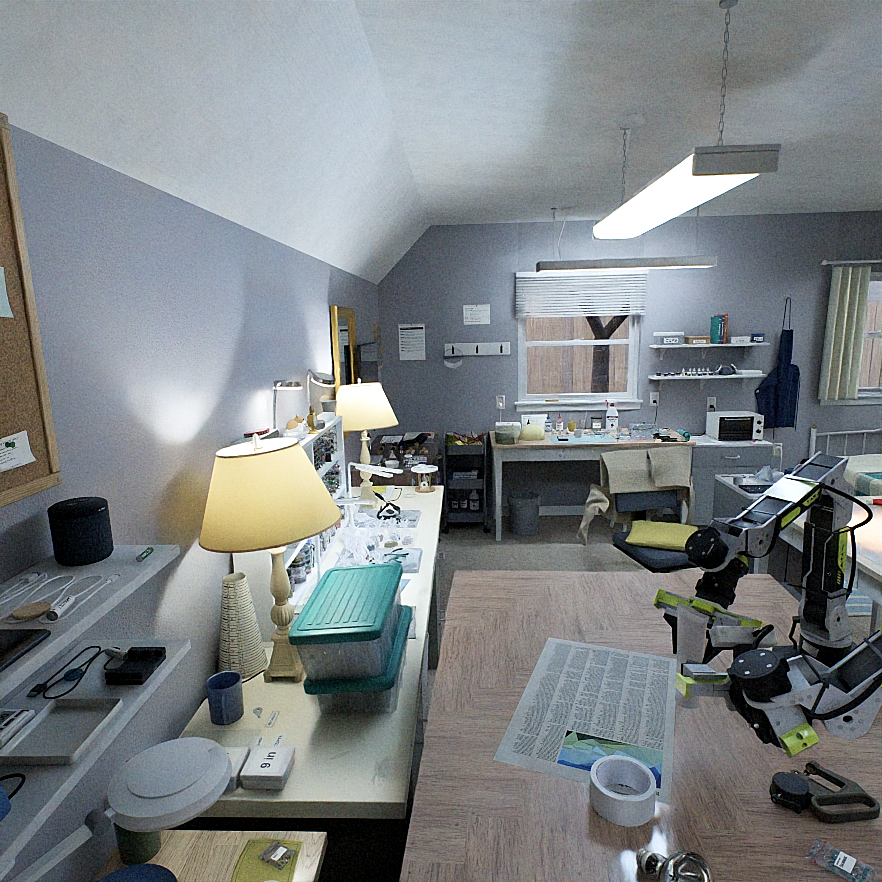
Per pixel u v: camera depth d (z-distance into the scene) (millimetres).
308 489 1503
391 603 1523
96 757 820
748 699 806
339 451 2864
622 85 2067
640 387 5087
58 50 926
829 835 910
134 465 1297
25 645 717
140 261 1336
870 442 5100
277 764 1271
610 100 2206
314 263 2902
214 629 1689
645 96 2175
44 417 1000
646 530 3360
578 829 932
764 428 5094
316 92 1684
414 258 4958
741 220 4804
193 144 1399
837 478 1170
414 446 4310
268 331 2202
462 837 923
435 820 956
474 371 5116
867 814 919
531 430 4708
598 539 4715
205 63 1220
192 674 1551
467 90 2075
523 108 2265
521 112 2308
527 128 2501
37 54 903
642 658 1395
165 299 1445
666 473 3502
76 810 1087
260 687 1606
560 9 1551
